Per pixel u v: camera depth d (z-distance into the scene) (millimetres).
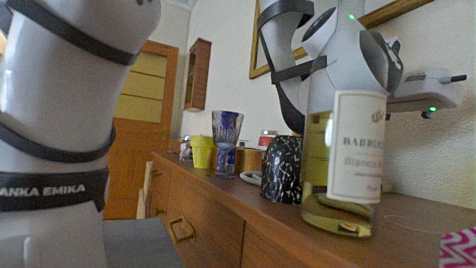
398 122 500
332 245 164
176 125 2542
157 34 2411
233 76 1328
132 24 193
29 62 180
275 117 912
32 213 187
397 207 325
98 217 245
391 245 176
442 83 322
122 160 2138
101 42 189
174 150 1000
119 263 281
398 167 490
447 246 182
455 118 414
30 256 175
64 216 203
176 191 614
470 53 405
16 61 180
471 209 367
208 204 393
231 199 292
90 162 225
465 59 411
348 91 184
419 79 345
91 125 221
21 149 181
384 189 466
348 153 180
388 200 375
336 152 184
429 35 465
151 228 400
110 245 324
